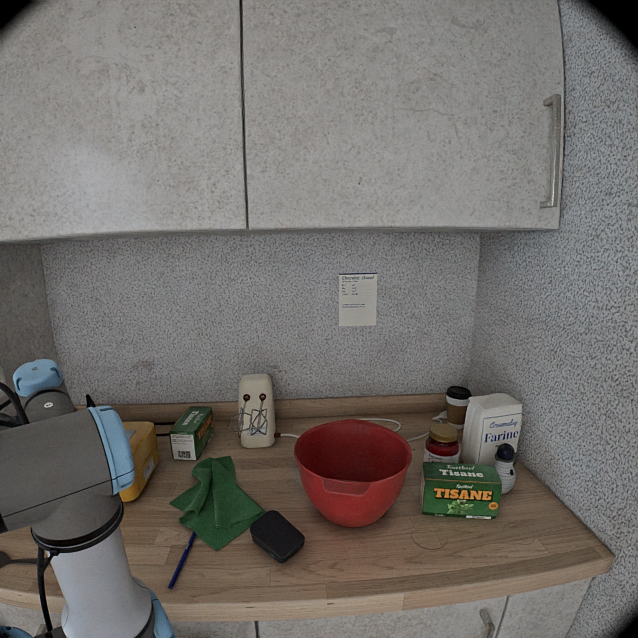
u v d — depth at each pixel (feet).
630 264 1.742
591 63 1.806
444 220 2.204
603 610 1.786
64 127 1.953
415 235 3.288
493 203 2.196
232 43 1.910
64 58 1.859
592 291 2.024
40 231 2.078
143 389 3.475
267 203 2.125
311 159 2.083
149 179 2.055
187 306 3.319
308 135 2.052
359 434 2.558
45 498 0.804
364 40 1.943
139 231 2.124
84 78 1.897
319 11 1.893
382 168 2.116
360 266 3.324
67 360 3.368
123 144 2.000
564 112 2.111
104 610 0.984
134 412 3.462
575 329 2.178
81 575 0.924
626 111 1.636
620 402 1.830
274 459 2.883
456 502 2.177
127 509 2.302
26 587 1.641
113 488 0.924
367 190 2.140
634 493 1.701
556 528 2.037
